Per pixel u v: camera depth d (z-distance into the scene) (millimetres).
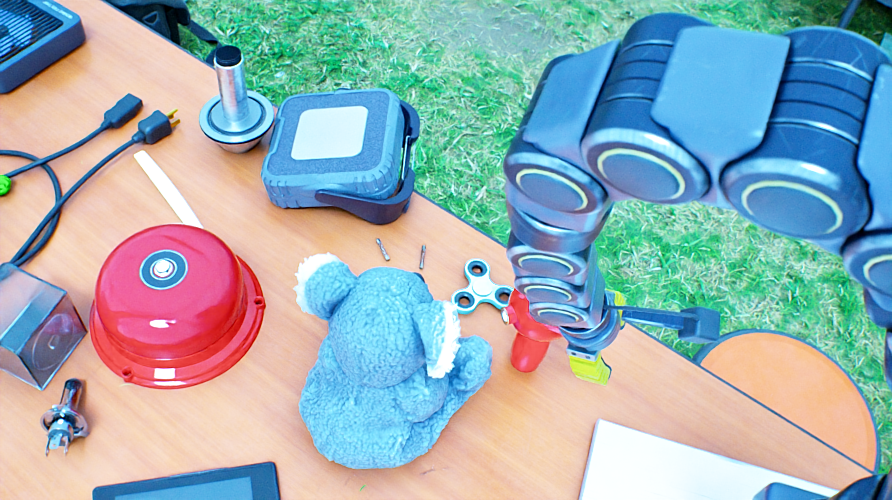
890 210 242
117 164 903
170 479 676
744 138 251
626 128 269
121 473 681
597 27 2406
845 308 1829
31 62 957
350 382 659
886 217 245
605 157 285
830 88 247
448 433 746
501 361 801
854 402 1142
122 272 727
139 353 717
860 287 1881
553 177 322
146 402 727
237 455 707
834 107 244
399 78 2150
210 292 728
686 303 1790
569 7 2454
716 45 269
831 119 243
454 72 2191
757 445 772
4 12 1018
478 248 887
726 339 1194
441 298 840
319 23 2263
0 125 920
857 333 1791
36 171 882
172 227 769
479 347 733
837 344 1765
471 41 2287
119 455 691
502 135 2058
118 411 717
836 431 1106
